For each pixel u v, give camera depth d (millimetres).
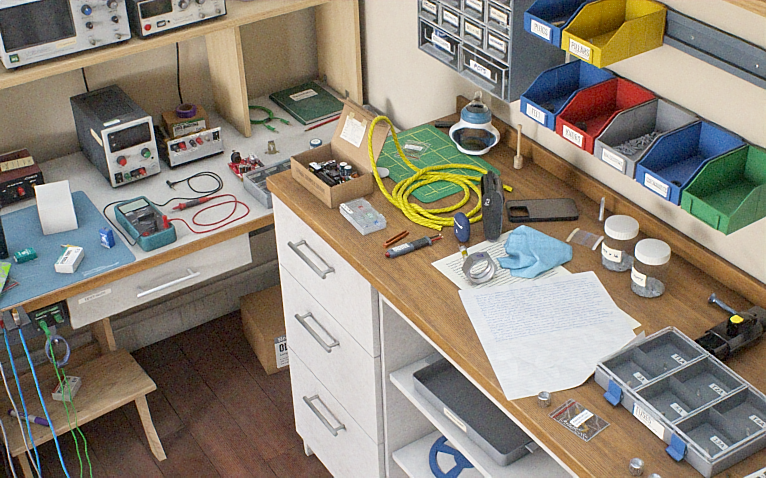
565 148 2367
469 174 2416
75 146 2907
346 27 2958
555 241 2162
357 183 2323
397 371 2306
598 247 2171
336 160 2457
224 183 2725
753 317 1877
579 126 2075
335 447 2660
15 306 2319
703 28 1892
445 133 2585
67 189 2579
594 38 2020
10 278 2401
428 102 2805
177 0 2595
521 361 1884
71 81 2813
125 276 2443
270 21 3069
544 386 1829
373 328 2223
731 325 1875
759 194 1784
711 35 1881
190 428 3039
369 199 2344
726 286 2052
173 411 3099
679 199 1858
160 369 3254
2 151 2796
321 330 2475
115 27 2538
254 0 2795
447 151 2506
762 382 1826
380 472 2466
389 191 2370
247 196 2670
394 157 2488
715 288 2048
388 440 2409
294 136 2922
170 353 3315
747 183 1915
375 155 2331
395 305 2067
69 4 2453
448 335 1950
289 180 2420
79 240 2521
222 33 2816
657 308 2001
